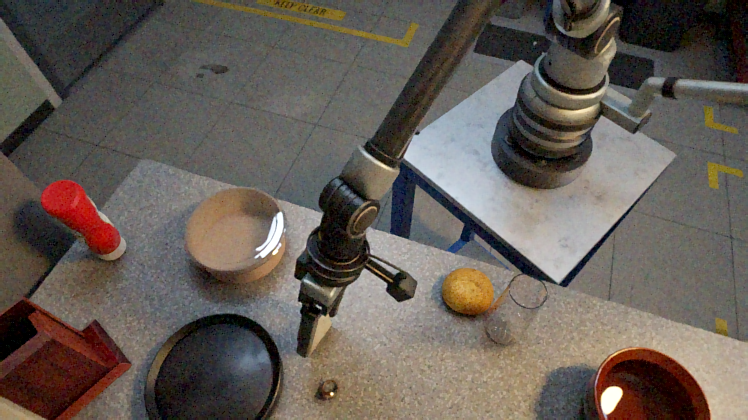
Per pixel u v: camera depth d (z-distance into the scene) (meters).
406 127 0.409
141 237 0.750
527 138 0.771
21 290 0.712
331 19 2.580
